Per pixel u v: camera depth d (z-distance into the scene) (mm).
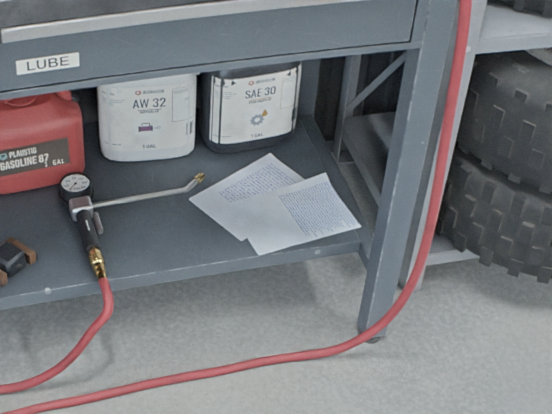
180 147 2182
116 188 2147
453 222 2131
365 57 2331
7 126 2024
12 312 2213
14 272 1992
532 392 2105
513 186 2012
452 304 2240
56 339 2171
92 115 2317
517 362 2150
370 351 2162
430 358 2153
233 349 2160
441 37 1624
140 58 1539
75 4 1408
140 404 2077
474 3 1726
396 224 1922
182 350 2158
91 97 2280
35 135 2043
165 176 2170
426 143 1788
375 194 2316
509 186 2014
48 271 2010
